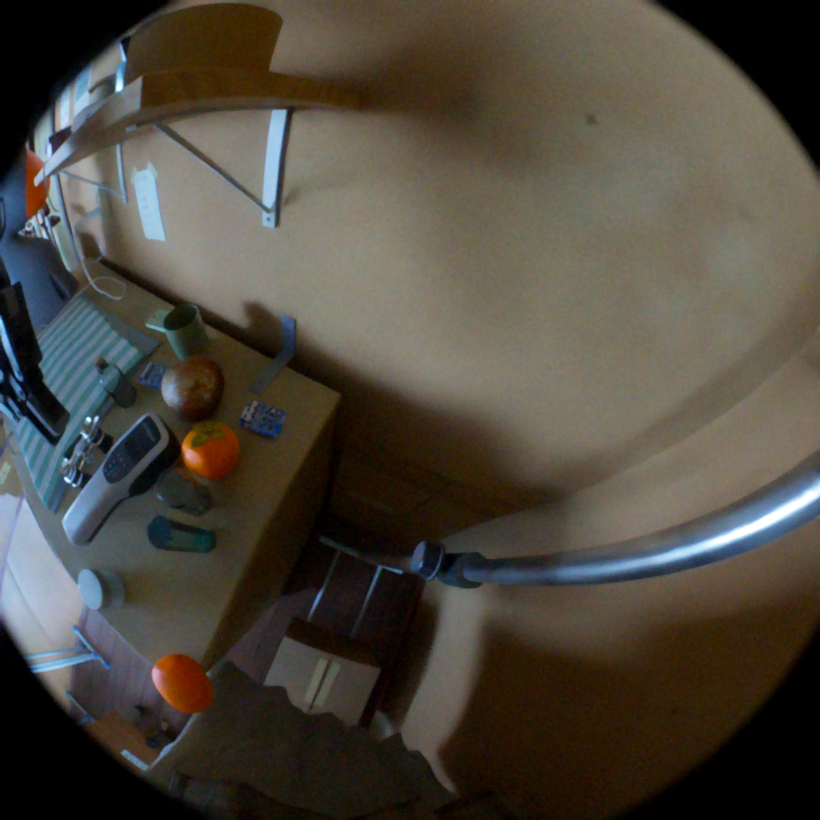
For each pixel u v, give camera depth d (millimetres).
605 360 235
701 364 175
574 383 273
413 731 321
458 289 241
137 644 93
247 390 339
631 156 89
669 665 89
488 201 167
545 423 341
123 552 152
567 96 75
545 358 265
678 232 110
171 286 367
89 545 123
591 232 152
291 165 172
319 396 375
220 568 208
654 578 199
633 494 316
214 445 228
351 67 88
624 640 175
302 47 65
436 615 670
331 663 446
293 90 66
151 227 250
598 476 393
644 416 262
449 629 564
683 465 241
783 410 88
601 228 146
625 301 180
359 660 485
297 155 163
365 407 458
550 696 194
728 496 147
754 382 136
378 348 338
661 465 283
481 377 319
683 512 209
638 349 207
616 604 230
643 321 184
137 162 139
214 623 167
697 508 189
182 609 158
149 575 158
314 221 221
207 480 256
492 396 337
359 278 264
